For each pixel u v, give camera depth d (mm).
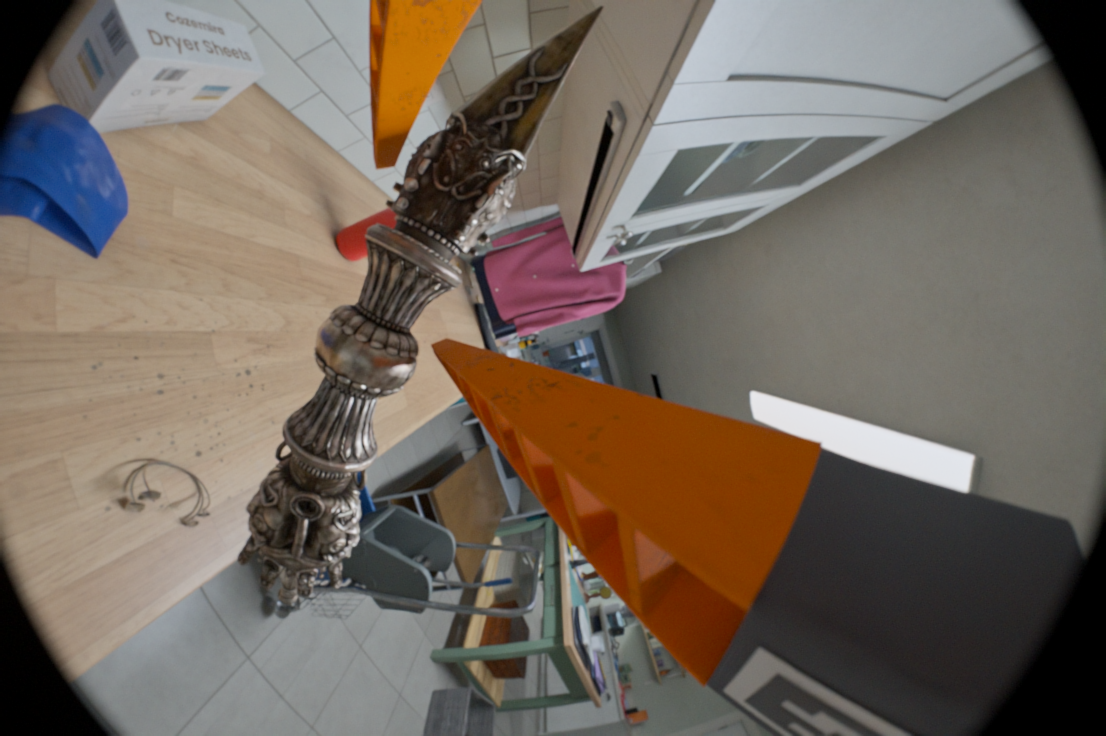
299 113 369
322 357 72
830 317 951
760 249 1262
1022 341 275
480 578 2249
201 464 166
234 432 210
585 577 2304
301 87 323
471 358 75
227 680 367
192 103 154
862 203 664
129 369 122
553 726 1759
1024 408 274
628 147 388
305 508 76
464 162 73
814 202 858
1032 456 243
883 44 152
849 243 768
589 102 452
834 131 350
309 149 412
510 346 2032
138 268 136
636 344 4116
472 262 1434
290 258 346
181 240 181
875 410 796
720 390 2085
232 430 209
